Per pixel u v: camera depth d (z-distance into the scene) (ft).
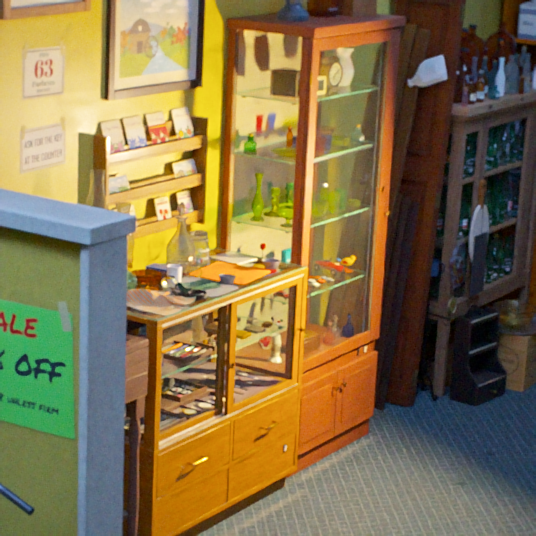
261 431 20.326
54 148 18.151
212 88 20.556
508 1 27.029
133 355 17.515
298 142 20.311
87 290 8.223
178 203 20.257
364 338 22.621
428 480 21.838
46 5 17.463
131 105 19.196
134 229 8.385
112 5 18.399
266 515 20.457
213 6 20.208
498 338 25.333
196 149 20.406
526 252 27.178
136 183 19.392
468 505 21.055
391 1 24.057
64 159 18.340
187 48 19.875
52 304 8.439
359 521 20.399
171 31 19.525
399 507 20.892
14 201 8.582
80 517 8.624
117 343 8.518
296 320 20.532
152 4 19.098
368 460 22.461
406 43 23.680
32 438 8.751
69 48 18.024
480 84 26.187
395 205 23.845
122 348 8.565
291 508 20.708
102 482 8.660
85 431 8.458
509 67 27.602
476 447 23.139
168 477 18.720
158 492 18.605
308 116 20.146
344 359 22.387
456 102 24.153
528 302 27.779
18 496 8.290
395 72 21.802
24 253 8.471
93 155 18.757
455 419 24.252
